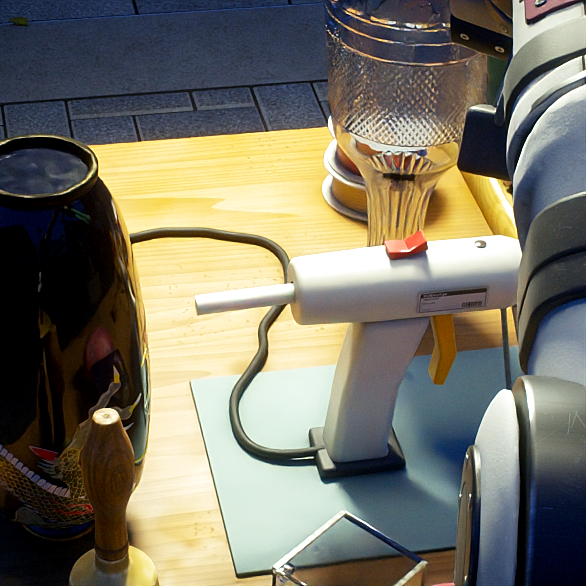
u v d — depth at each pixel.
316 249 1.158
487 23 0.633
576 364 0.337
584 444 0.316
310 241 1.166
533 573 0.307
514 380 1.044
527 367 0.373
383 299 0.889
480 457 0.334
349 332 0.932
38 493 0.853
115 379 0.830
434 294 0.893
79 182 0.783
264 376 1.039
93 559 0.831
